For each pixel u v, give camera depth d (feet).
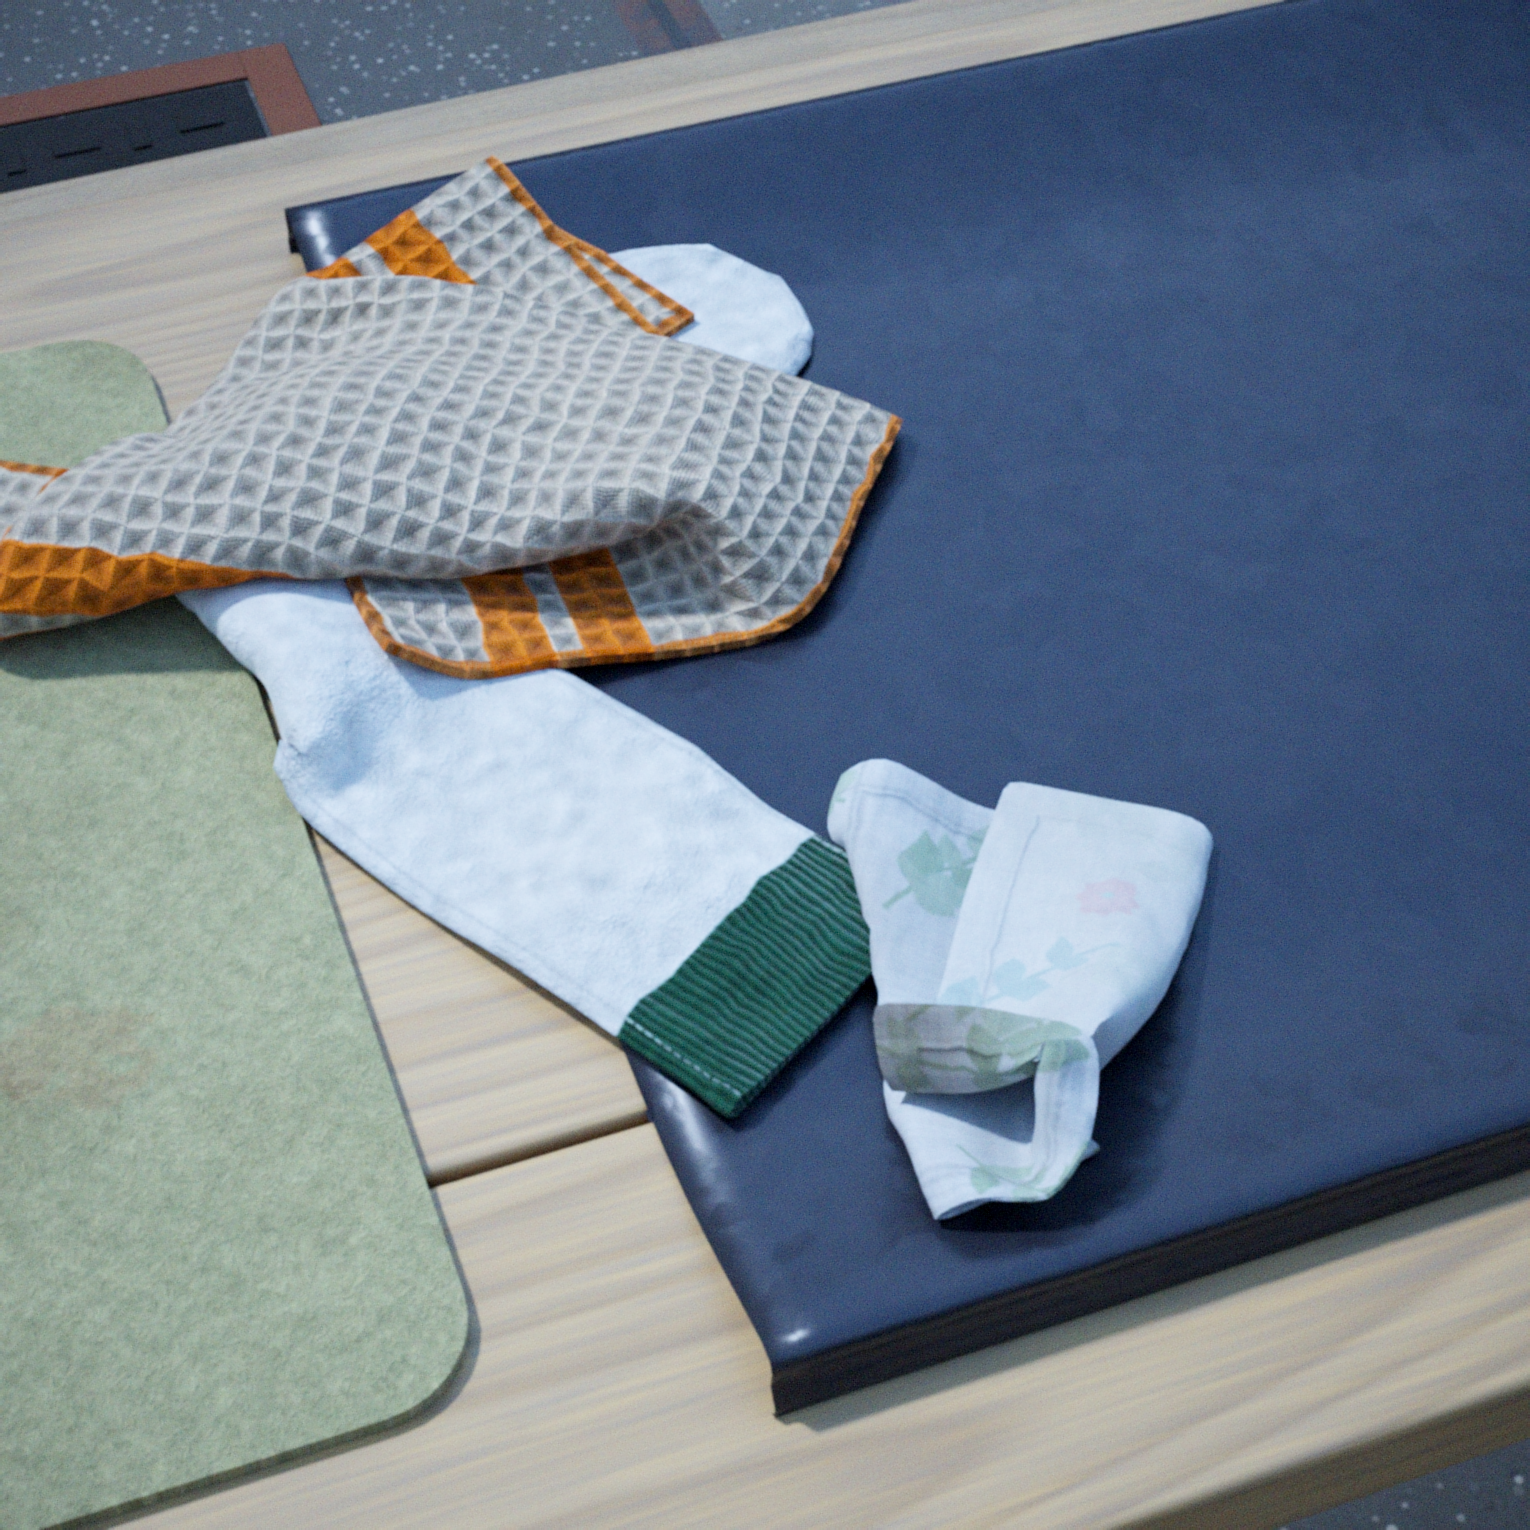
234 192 2.695
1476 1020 1.971
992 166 2.694
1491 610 2.287
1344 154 2.737
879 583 2.308
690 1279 1.852
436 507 2.219
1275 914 2.069
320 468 2.218
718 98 2.808
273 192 2.695
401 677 2.167
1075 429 2.444
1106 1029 1.877
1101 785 2.151
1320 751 2.177
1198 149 2.730
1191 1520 1.761
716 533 2.236
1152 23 2.906
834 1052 1.979
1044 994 1.947
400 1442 1.768
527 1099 1.953
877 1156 1.904
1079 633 2.268
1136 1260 1.816
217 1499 1.741
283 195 2.692
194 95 7.249
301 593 2.206
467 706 2.176
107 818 2.116
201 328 2.549
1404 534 2.352
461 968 2.034
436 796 2.124
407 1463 1.758
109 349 2.507
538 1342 1.819
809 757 2.170
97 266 2.613
